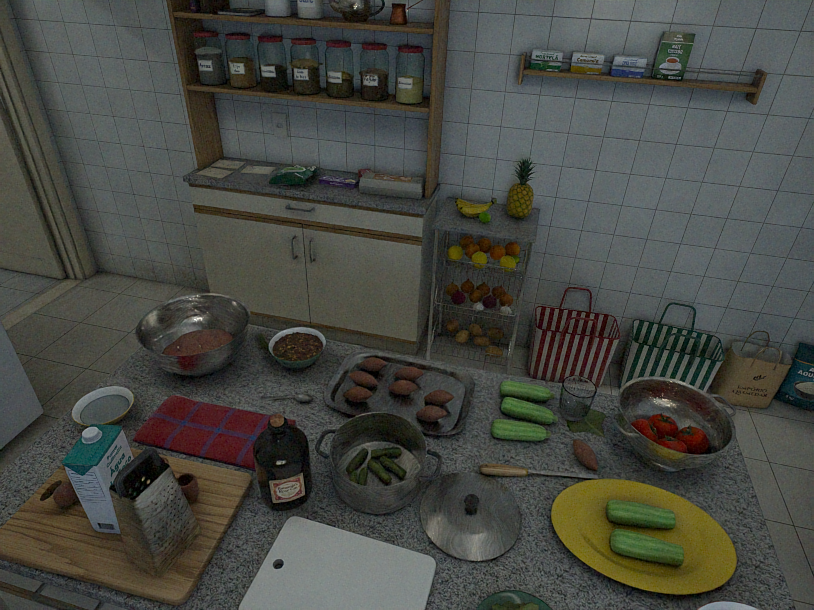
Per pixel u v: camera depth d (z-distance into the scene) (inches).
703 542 40.06
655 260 100.80
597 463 46.85
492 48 88.77
